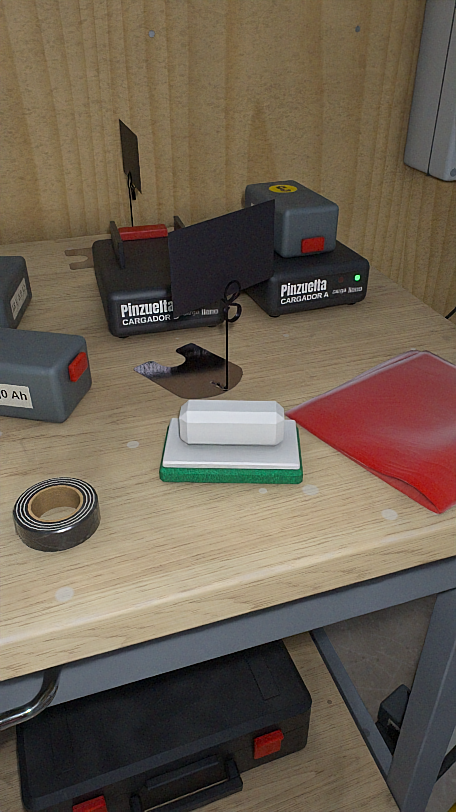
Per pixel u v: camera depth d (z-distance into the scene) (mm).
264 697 885
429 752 795
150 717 863
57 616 383
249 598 420
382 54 990
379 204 1129
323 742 954
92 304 761
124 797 830
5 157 899
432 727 758
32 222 958
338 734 965
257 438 480
